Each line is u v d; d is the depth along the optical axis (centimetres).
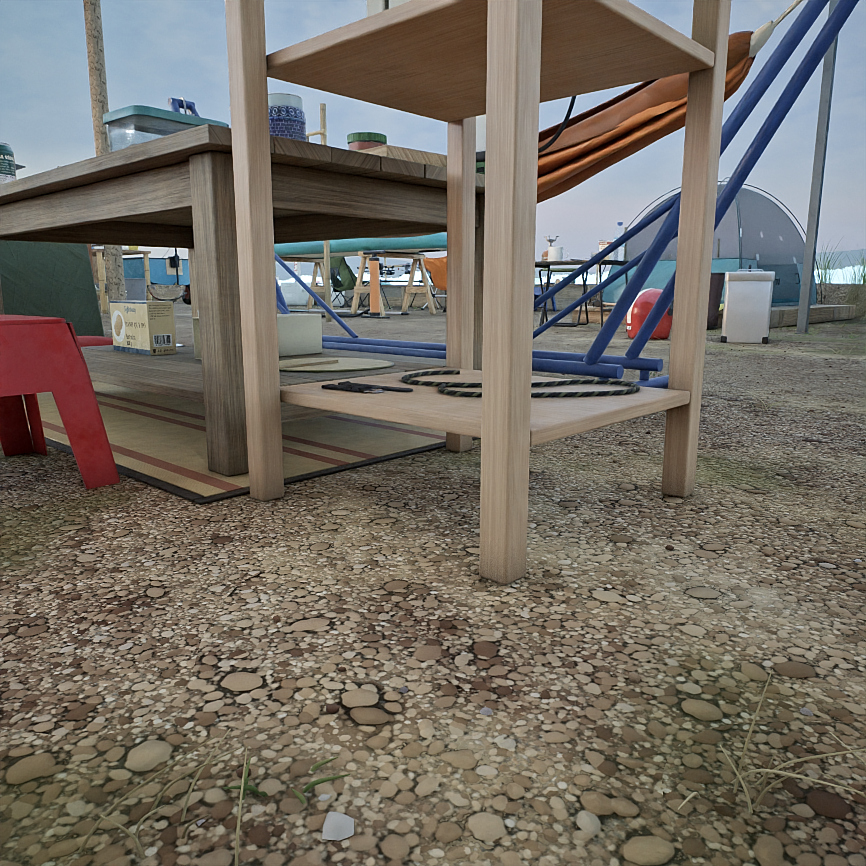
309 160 101.3
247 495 95.0
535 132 60.0
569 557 73.2
